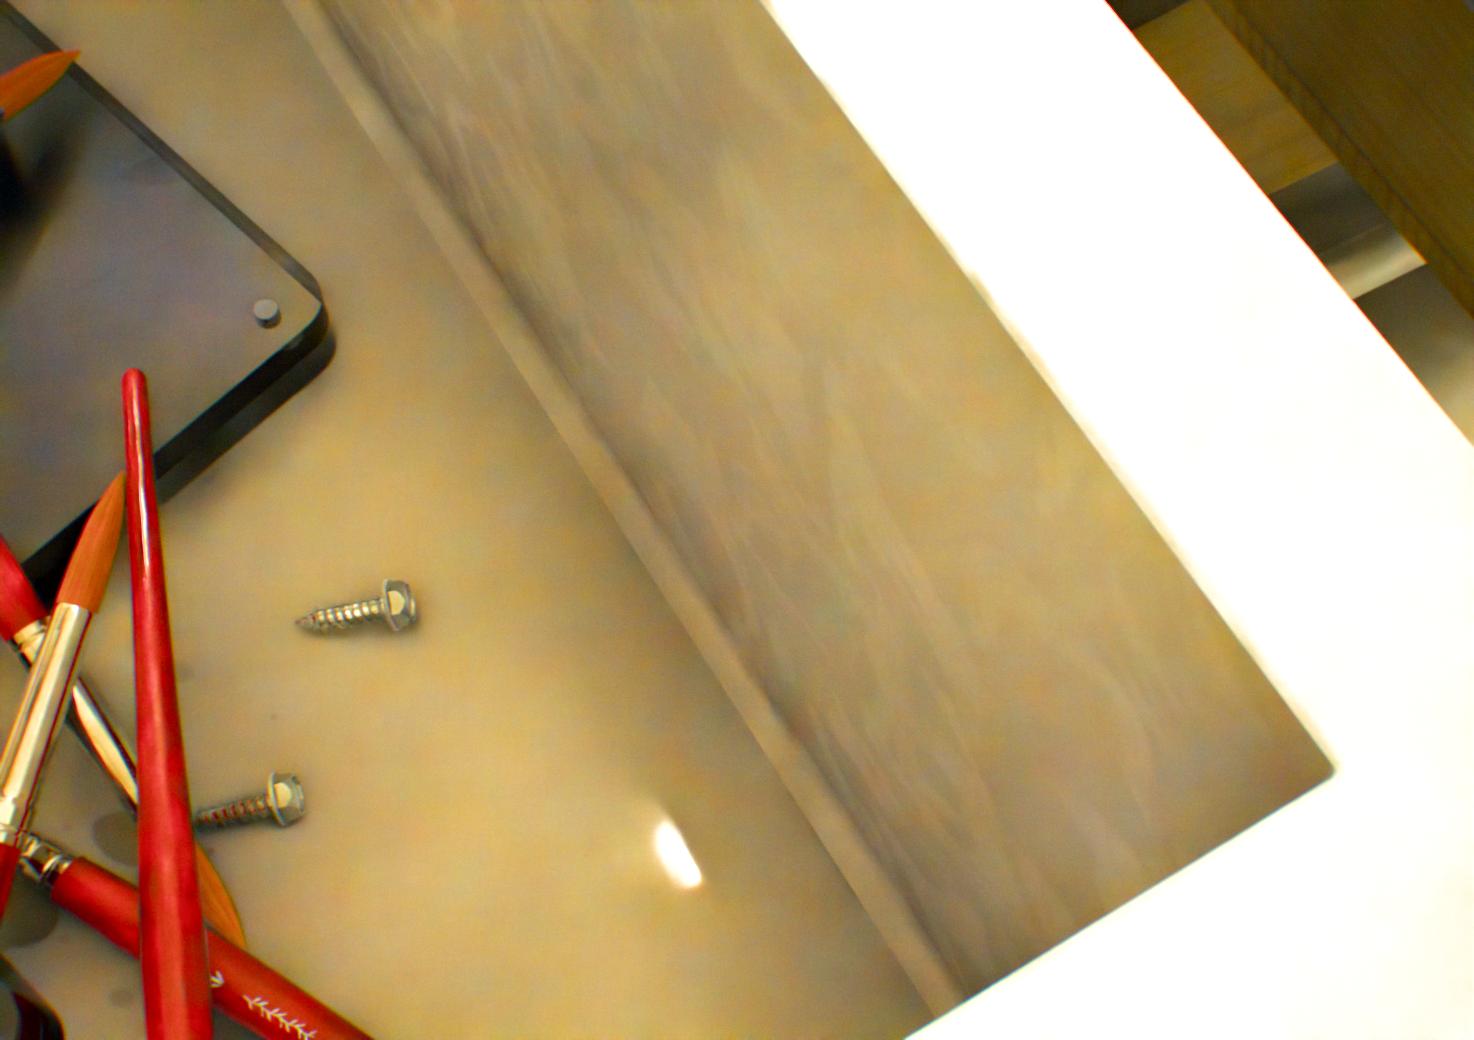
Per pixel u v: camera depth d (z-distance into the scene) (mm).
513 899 432
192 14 518
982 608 299
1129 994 214
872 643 357
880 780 397
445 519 465
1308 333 244
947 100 256
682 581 458
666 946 429
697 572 449
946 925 406
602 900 432
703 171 315
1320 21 486
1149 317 245
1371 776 223
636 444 441
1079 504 251
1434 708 226
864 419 305
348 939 429
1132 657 259
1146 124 255
